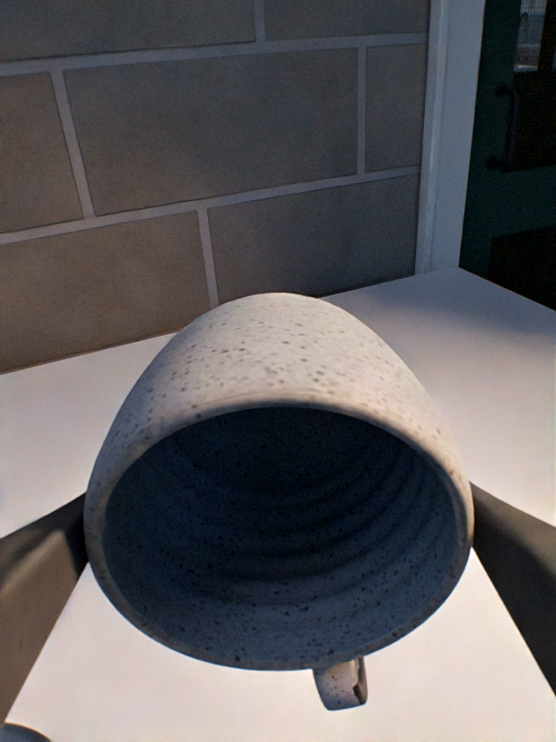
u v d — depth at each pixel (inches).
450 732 12.06
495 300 31.72
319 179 32.49
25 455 21.83
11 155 25.40
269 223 32.49
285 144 30.64
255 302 5.53
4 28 23.07
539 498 18.05
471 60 32.13
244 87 28.33
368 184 34.00
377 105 31.77
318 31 28.59
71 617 15.25
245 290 33.90
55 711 12.99
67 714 12.91
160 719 12.71
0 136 24.86
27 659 3.66
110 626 14.94
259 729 12.39
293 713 12.66
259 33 27.51
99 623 15.04
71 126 26.01
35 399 25.47
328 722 12.43
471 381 24.46
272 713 12.69
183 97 27.35
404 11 29.94
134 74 25.98
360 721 12.40
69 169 26.71
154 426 4.01
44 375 27.40
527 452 20.08
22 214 26.76
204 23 26.15
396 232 36.53
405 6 29.83
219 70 27.45
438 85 31.59
